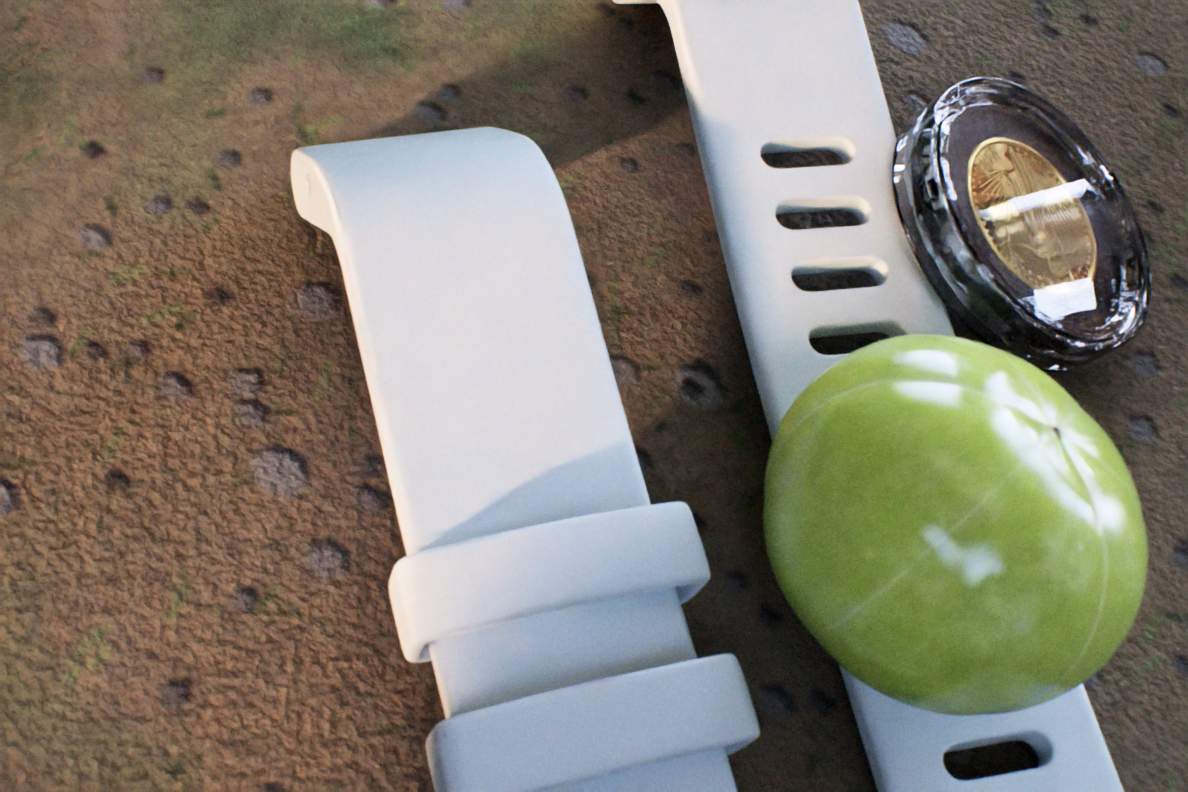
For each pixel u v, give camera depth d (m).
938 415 0.130
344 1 0.197
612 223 0.185
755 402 0.174
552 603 0.137
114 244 0.170
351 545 0.155
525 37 0.200
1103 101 0.213
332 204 0.155
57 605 0.146
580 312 0.156
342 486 0.159
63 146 0.176
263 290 0.170
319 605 0.151
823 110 0.182
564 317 0.155
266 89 0.187
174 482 0.155
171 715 0.142
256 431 0.160
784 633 0.159
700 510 0.165
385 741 0.145
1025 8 0.221
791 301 0.171
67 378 0.160
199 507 0.154
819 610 0.135
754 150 0.177
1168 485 0.178
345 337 0.169
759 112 0.180
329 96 0.188
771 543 0.139
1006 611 0.126
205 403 0.161
